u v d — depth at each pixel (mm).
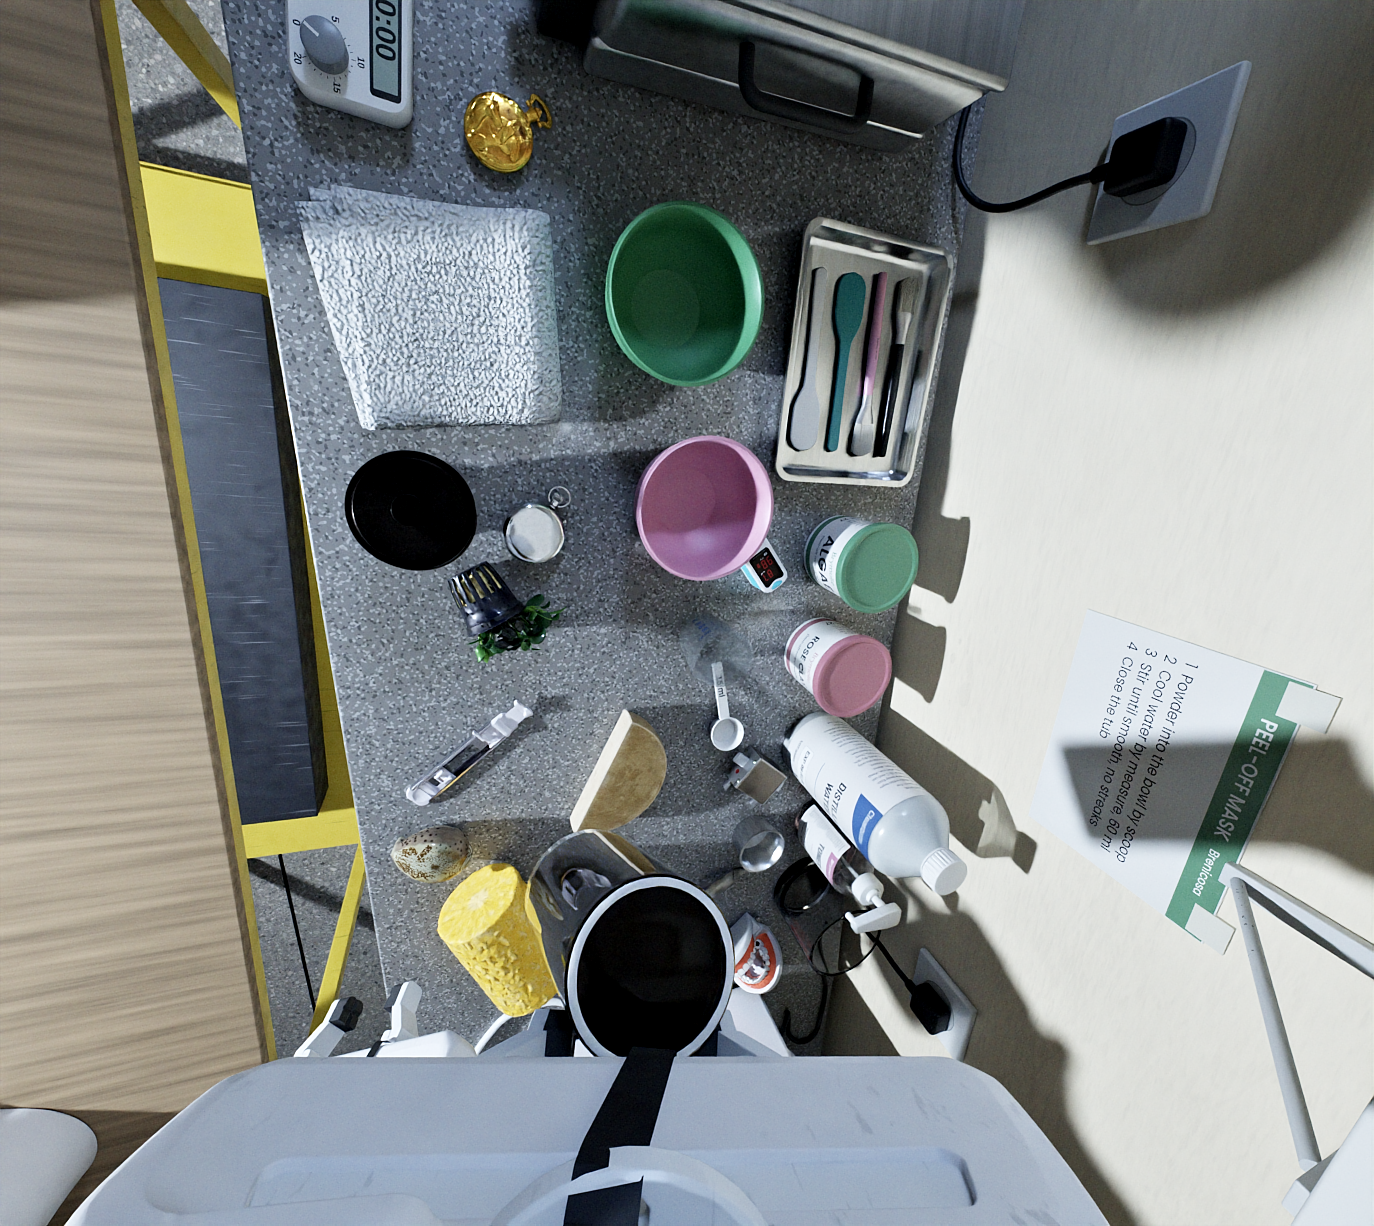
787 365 513
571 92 412
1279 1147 382
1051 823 522
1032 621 530
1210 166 375
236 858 564
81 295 394
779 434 530
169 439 445
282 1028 1543
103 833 504
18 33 349
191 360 858
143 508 442
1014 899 569
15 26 348
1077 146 464
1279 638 365
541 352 436
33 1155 540
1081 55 456
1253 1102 394
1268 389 362
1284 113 347
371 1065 147
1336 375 333
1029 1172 122
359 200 373
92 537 437
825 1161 125
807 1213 109
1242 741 385
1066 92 469
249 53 351
